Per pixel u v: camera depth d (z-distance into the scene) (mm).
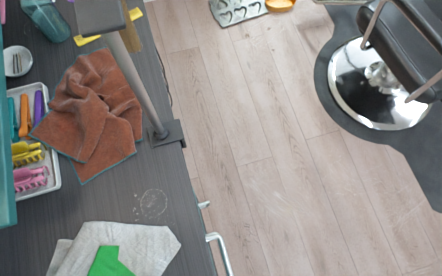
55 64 707
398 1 973
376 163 1508
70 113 666
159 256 572
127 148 625
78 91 643
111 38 303
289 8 1776
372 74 1585
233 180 1466
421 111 1560
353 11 1789
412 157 1512
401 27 1185
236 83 1633
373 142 1541
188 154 1502
